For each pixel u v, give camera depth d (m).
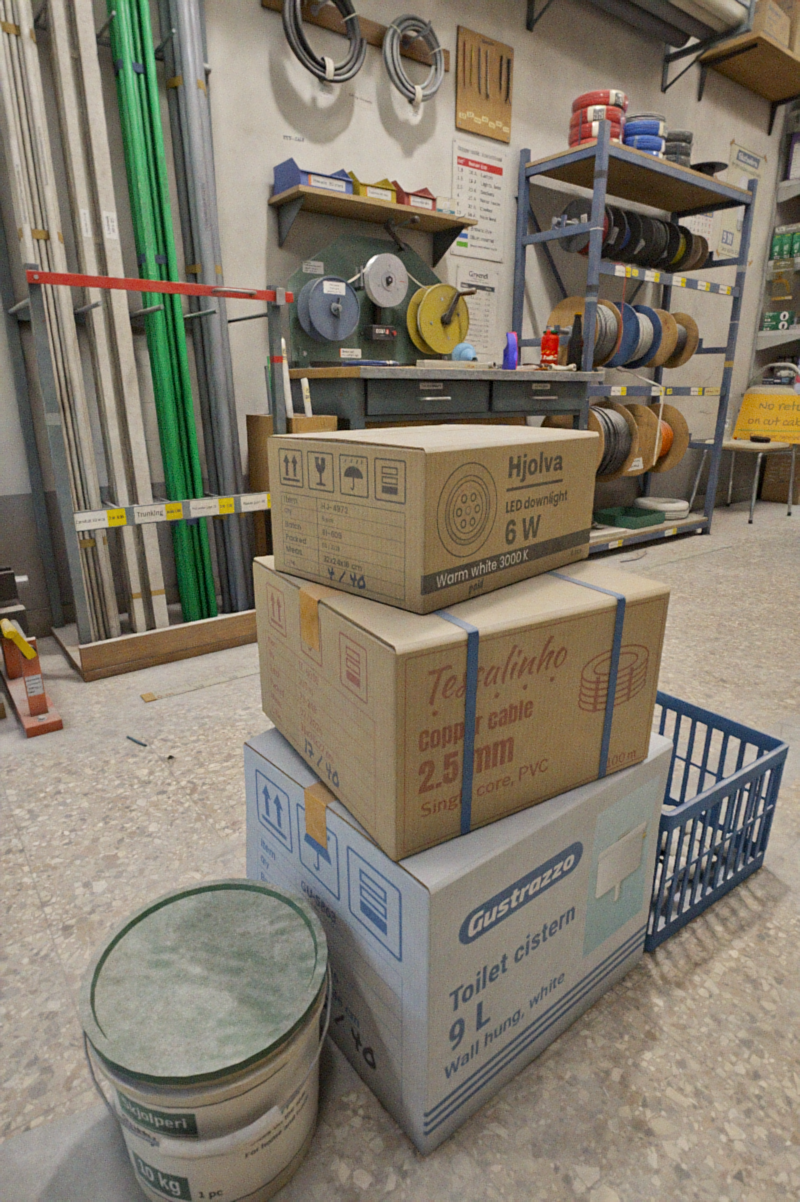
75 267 1.989
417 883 0.609
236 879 0.788
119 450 1.986
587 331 2.748
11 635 1.427
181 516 1.930
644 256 3.063
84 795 1.340
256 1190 0.651
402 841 0.623
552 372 2.508
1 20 1.638
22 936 0.991
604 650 0.703
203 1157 0.585
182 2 1.841
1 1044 0.824
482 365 2.333
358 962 0.736
